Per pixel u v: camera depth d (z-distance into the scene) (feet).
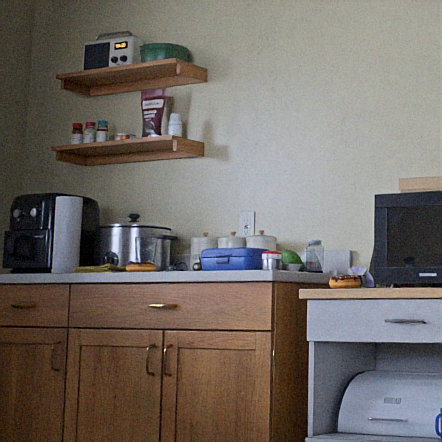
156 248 12.235
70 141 14.177
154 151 13.387
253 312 10.495
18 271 12.536
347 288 10.351
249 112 12.900
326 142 12.324
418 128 11.808
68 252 11.892
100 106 14.035
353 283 10.360
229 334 10.581
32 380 11.705
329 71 12.474
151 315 11.066
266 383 10.288
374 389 10.553
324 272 11.940
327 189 12.209
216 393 10.559
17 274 11.958
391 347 11.444
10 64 14.437
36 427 11.565
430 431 10.013
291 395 10.589
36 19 14.885
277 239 12.403
